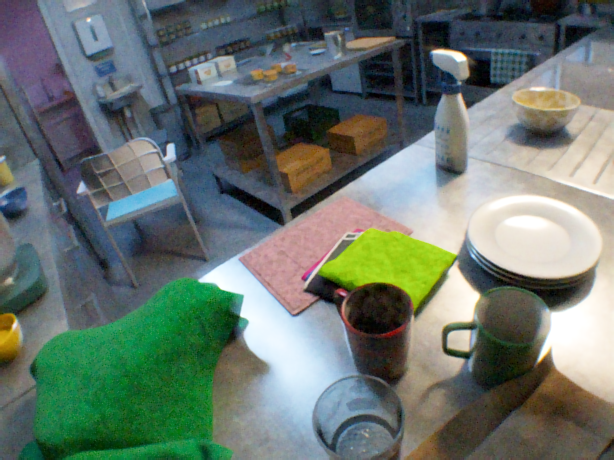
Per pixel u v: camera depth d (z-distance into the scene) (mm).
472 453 313
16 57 3998
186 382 425
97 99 3225
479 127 926
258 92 1712
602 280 453
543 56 2408
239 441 389
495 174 727
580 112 899
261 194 2296
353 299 422
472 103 3475
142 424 370
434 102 3677
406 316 414
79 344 410
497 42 2644
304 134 2910
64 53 2915
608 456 259
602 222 543
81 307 851
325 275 544
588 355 374
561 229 520
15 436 424
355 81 4228
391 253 555
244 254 671
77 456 312
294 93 4382
